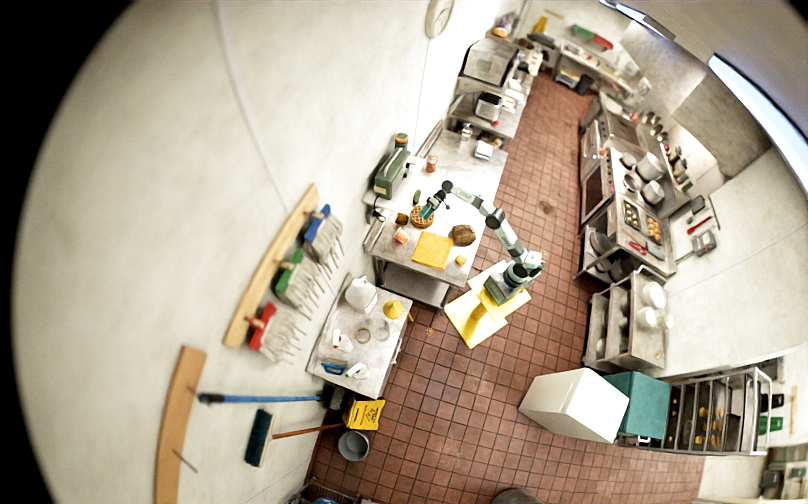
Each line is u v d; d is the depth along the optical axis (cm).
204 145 31.3
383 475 204.6
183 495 39.6
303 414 146.7
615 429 169.8
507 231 149.8
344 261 142.5
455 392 241.0
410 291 233.4
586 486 236.2
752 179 129.1
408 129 149.2
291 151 60.8
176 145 24.5
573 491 232.0
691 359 177.4
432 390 237.2
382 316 159.6
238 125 37.4
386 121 113.2
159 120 17.8
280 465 121.1
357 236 147.8
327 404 167.7
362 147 103.8
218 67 22.8
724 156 142.6
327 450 200.4
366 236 163.9
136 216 21.8
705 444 143.6
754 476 298.9
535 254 134.6
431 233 182.3
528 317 280.1
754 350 116.9
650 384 192.0
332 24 41.6
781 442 150.7
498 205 317.6
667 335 215.2
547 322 283.0
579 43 417.6
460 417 235.0
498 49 175.1
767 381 128.5
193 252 40.2
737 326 138.0
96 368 16.2
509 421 242.8
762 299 117.7
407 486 205.8
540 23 397.8
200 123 27.3
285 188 66.6
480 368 252.7
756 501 168.1
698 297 187.3
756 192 125.8
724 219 165.8
